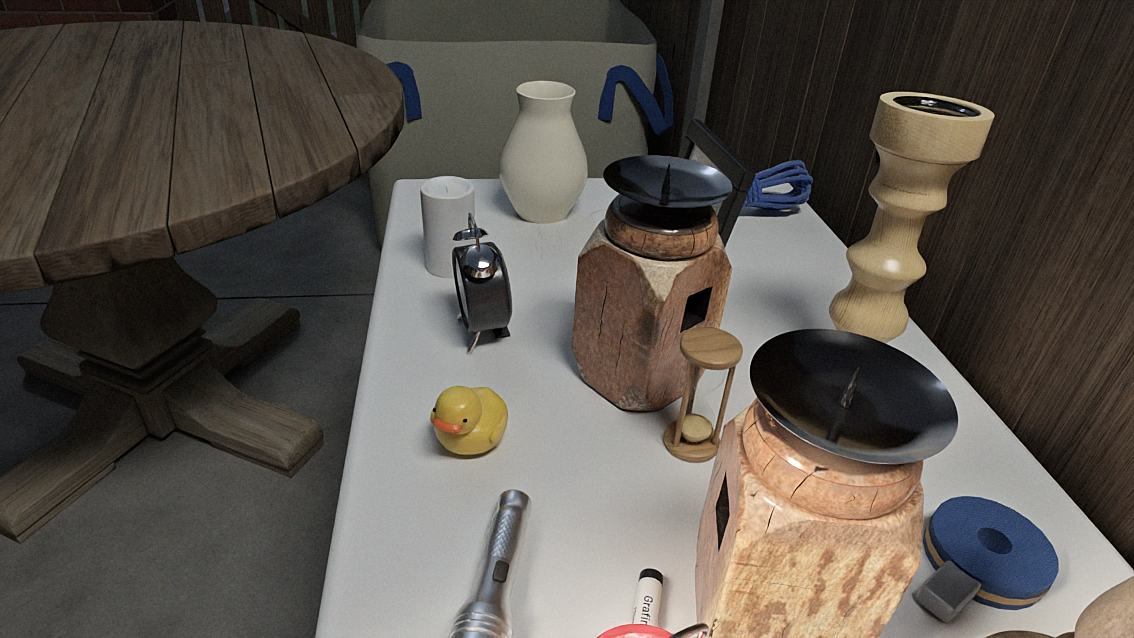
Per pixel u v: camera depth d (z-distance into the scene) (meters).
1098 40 0.727
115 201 0.985
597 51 2.087
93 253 0.899
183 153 1.131
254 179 1.064
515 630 0.533
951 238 0.969
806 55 1.365
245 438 1.599
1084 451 0.764
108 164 1.086
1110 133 0.718
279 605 1.345
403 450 0.679
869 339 0.460
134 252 0.928
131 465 1.609
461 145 2.176
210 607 1.333
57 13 2.899
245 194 1.021
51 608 1.312
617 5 2.680
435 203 0.874
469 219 0.771
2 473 1.568
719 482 0.510
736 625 0.475
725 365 0.615
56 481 1.468
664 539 0.609
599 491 0.650
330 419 1.767
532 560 0.585
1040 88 0.807
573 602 0.555
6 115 1.244
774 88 1.517
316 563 1.426
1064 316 0.783
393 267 0.952
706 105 1.952
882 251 0.700
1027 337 0.839
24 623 1.284
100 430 1.572
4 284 0.865
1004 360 0.878
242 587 1.372
